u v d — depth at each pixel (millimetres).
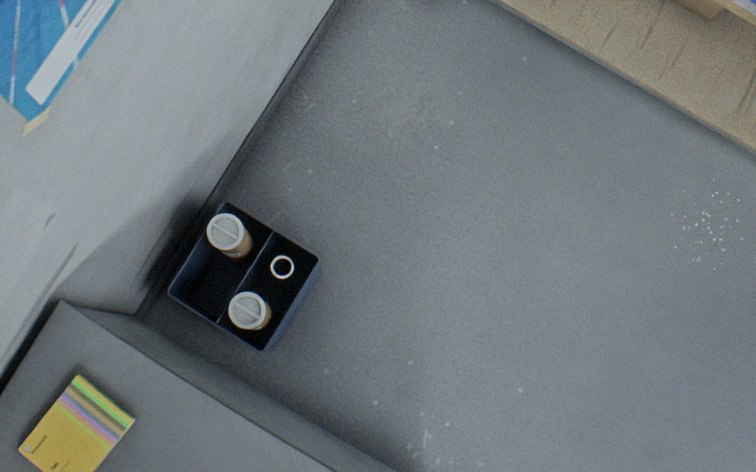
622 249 2515
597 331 2457
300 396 2389
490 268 2491
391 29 2646
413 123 2582
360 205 2521
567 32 2432
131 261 2036
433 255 2495
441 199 2533
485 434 2380
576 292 2482
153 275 2312
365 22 2648
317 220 2507
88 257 1722
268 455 1553
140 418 1559
